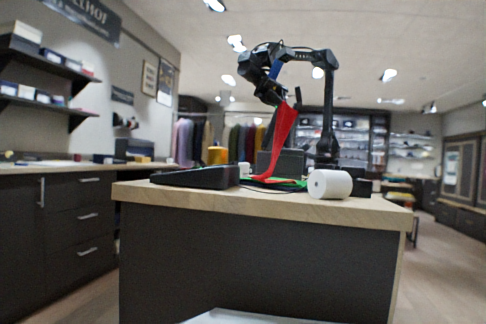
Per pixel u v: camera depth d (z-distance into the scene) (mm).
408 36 3115
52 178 1594
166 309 648
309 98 6839
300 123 7784
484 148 4071
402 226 539
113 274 2222
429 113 7401
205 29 3452
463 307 1957
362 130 7737
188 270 635
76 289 1895
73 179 1767
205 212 624
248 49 4029
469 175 4416
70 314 1579
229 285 618
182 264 638
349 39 3407
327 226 576
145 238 653
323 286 580
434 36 3009
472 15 2420
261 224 601
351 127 7494
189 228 632
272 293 600
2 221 1276
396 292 552
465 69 3834
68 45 2193
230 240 615
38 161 1908
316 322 559
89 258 1955
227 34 3568
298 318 591
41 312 1540
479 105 5536
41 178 1514
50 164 1710
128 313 669
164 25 3388
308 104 7554
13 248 1343
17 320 1400
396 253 551
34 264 1481
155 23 3335
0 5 1524
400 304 2034
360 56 3918
